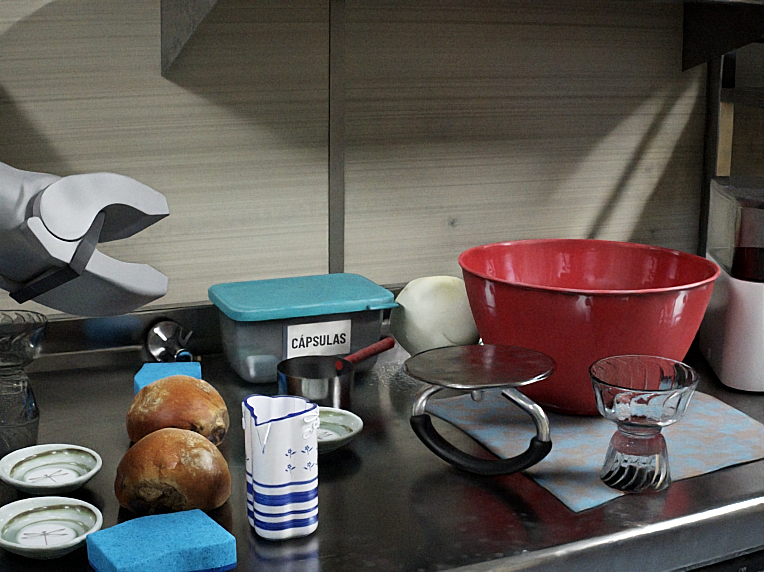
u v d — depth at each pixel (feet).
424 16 4.737
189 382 3.609
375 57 4.691
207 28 4.385
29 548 2.688
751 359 4.079
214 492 3.067
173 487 3.013
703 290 3.704
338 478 3.364
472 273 3.797
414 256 4.965
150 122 4.378
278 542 2.940
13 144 4.178
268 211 4.654
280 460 2.877
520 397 3.255
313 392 3.776
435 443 3.457
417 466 3.460
